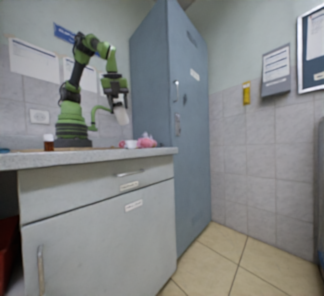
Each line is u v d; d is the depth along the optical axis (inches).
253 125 42.93
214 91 52.20
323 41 31.14
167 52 32.64
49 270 13.49
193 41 41.25
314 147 33.43
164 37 33.02
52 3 30.76
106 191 18.00
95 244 16.88
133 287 21.22
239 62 45.16
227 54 47.94
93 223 16.71
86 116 36.04
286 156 37.36
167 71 32.81
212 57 52.18
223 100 49.72
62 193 14.34
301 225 35.76
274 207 39.88
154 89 36.90
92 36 17.30
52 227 13.69
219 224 52.75
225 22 47.96
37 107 28.71
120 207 19.57
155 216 25.10
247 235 45.77
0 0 24.99
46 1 29.97
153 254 24.63
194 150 41.38
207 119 49.12
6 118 25.42
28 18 27.78
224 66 48.92
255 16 41.26
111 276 18.45
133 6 48.08
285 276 31.23
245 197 45.64
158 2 34.07
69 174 14.83
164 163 27.17
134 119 45.85
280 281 30.13
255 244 41.55
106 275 17.92
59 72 31.64
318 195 32.02
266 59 38.88
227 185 50.04
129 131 46.41
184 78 37.22
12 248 18.36
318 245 32.38
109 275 18.24
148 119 39.68
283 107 37.37
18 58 26.61
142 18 51.25
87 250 16.17
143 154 21.04
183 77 36.83
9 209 25.20
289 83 33.97
